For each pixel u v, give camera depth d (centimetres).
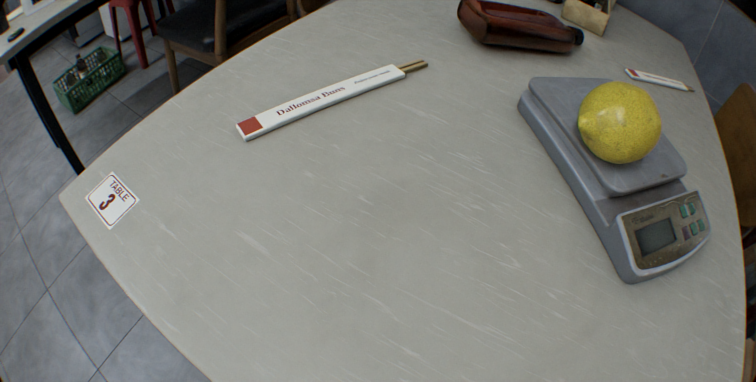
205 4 116.9
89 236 24.8
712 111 79.2
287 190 29.6
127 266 23.8
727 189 35.3
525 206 30.4
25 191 110.2
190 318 22.2
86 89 154.9
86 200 27.0
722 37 62.9
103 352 79.5
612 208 28.4
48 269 91.5
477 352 22.4
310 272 25.4
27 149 125.8
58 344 76.5
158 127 33.4
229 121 34.4
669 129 41.6
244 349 21.4
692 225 27.2
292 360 21.3
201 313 22.5
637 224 26.1
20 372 65.1
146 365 80.4
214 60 108.5
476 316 24.1
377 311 24.0
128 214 26.7
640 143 24.2
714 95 75.7
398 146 33.6
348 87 37.5
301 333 22.6
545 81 35.9
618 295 25.3
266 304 23.6
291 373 20.8
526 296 25.1
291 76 39.5
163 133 32.9
